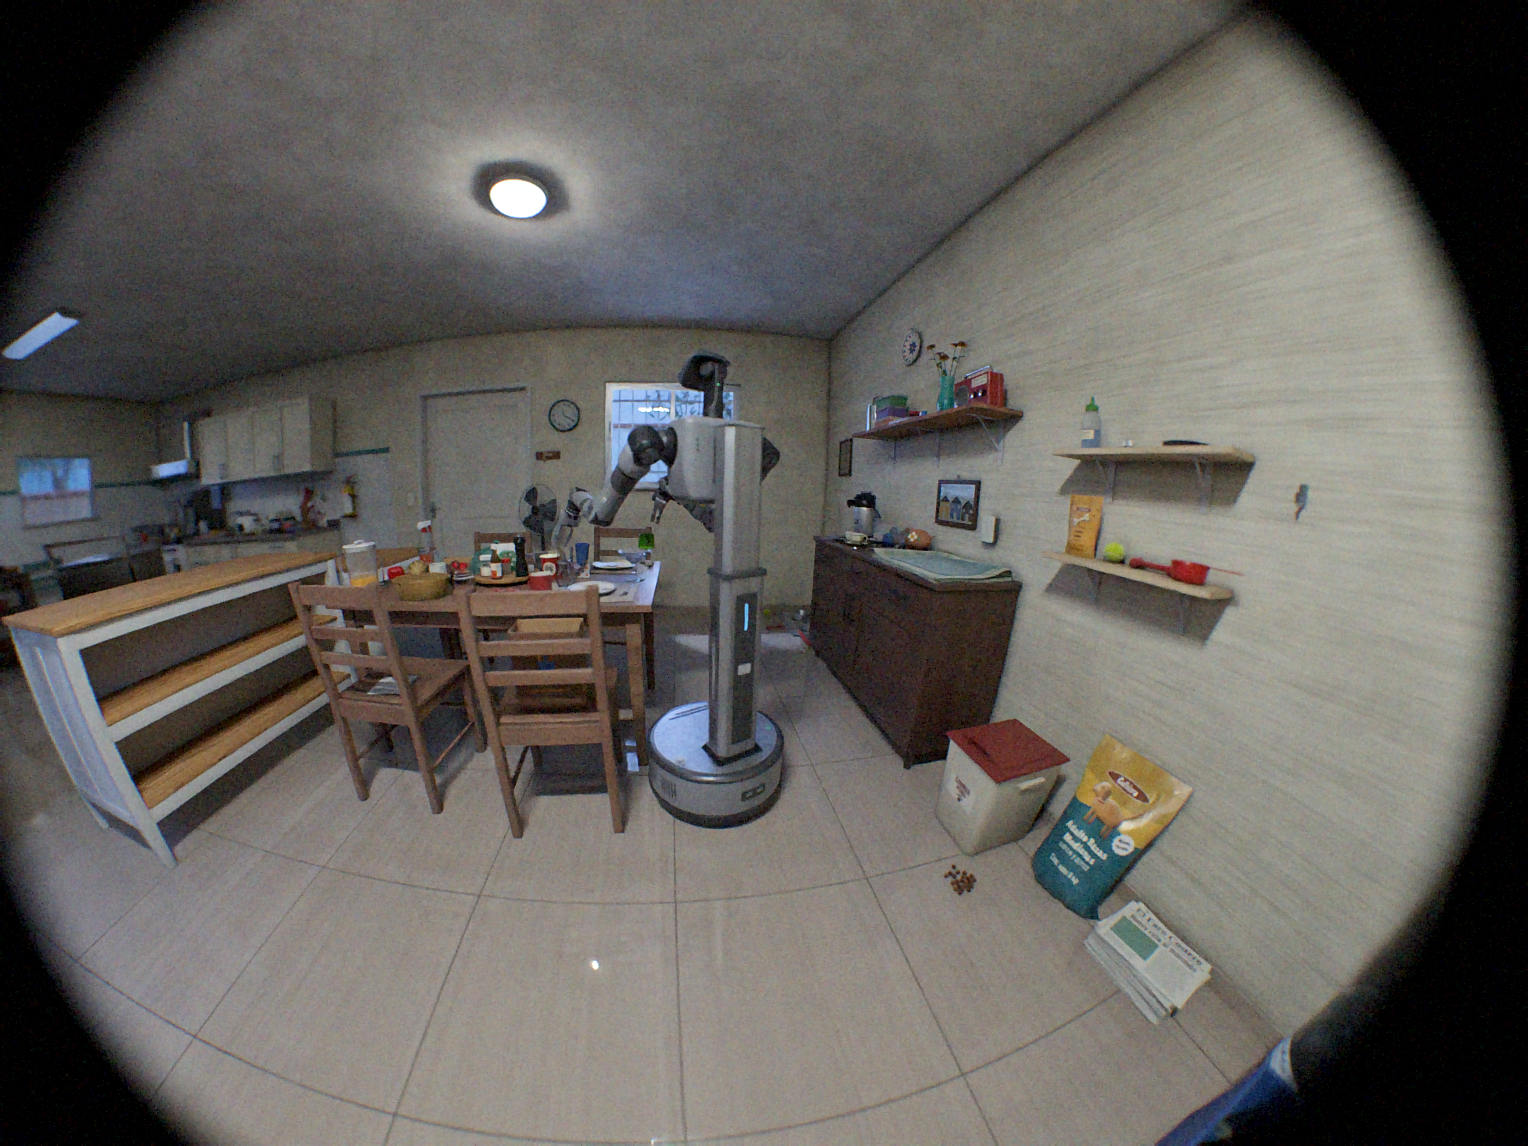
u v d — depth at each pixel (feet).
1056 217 3.214
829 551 7.999
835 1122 1.426
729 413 19.736
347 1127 0.888
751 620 4.017
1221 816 1.916
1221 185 1.441
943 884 3.303
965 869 3.442
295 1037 1.250
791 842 4.034
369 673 4.300
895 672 5.399
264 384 8.642
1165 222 2.047
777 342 10.811
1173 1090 0.936
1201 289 1.953
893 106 2.906
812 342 10.920
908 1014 2.110
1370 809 0.855
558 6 1.740
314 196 3.149
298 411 8.313
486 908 2.885
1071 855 2.867
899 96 2.751
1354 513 1.151
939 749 5.060
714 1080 1.734
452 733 5.536
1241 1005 1.150
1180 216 1.892
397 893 2.774
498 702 6.617
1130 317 2.716
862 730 6.245
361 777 3.812
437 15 1.510
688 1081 1.720
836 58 2.396
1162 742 2.611
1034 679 4.365
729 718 4.137
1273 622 1.745
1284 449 1.596
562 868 3.505
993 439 4.849
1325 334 1.124
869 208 4.885
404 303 7.026
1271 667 1.734
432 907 2.746
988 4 1.476
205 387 8.040
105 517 6.153
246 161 2.082
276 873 2.458
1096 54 1.539
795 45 2.293
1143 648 2.928
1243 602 1.994
